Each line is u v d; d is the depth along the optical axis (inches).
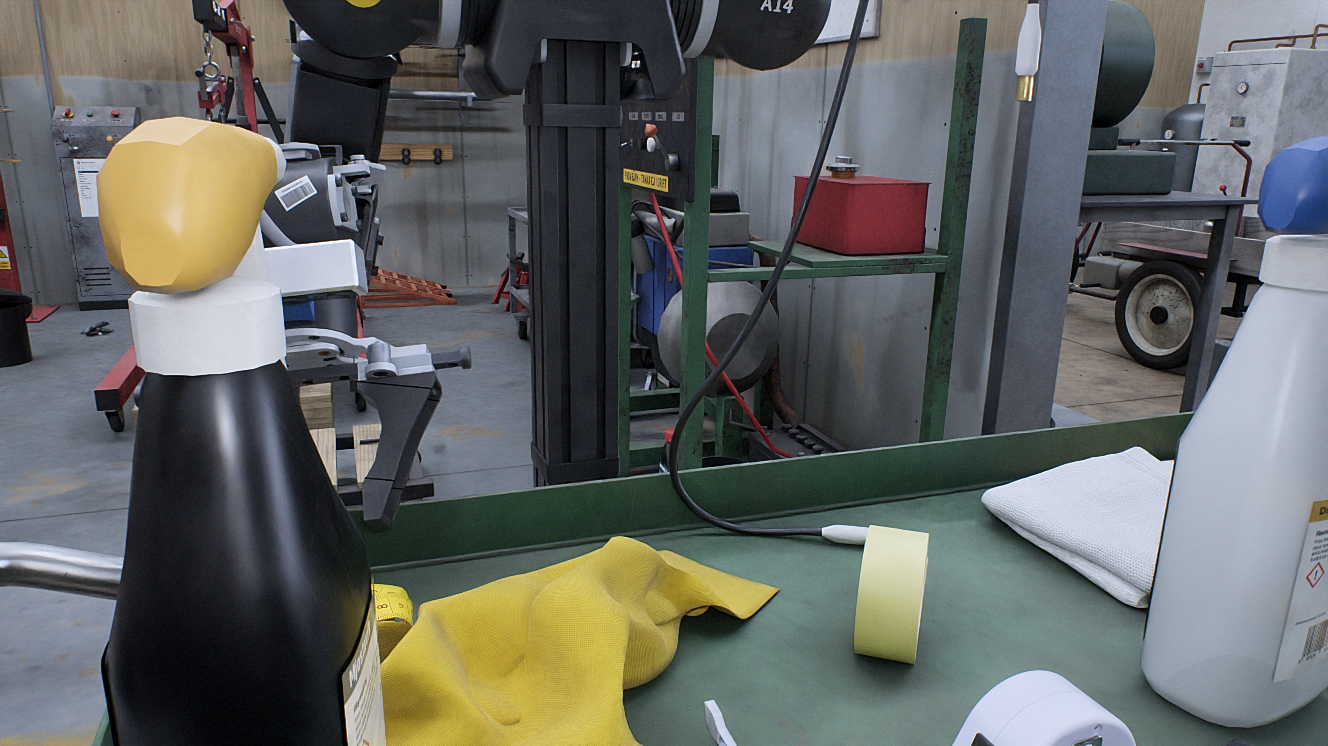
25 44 190.63
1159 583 16.81
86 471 110.60
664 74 26.88
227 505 8.97
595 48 27.30
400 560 21.65
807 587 21.07
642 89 29.94
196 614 8.86
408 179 222.91
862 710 16.70
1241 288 158.20
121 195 7.81
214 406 8.93
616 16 25.96
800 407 118.63
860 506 25.56
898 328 96.43
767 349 96.30
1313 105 248.13
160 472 8.91
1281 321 14.99
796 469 24.75
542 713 15.31
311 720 9.43
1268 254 15.30
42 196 198.59
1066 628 19.55
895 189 76.73
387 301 213.77
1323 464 14.80
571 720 14.68
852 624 19.55
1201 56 291.56
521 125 228.55
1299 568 15.16
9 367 154.02
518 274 201.96
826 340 110.95
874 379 101.54
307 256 18.01
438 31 25.72
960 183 76.88
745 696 17.04
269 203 20.45
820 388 113.25
